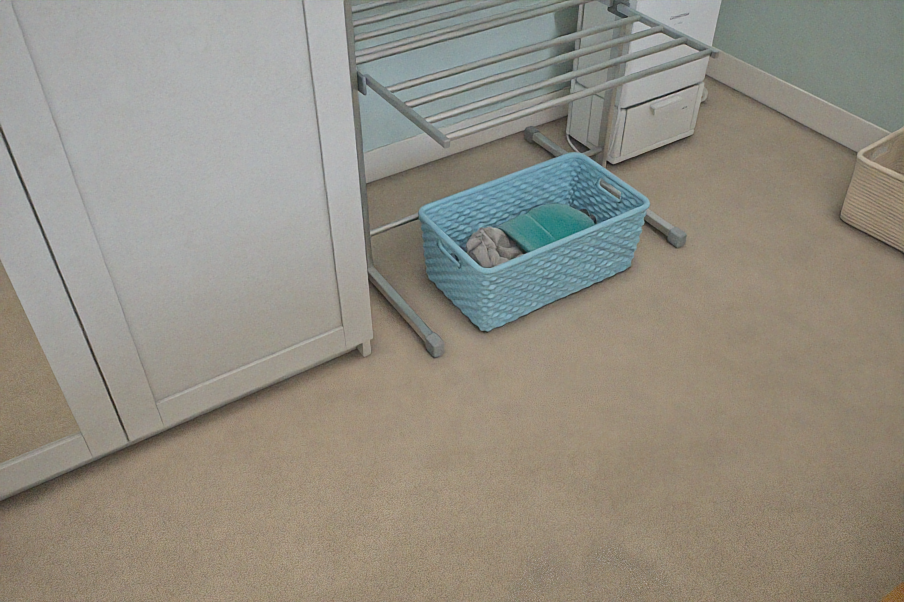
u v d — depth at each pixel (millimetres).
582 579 1335
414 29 2028
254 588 1324
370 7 1846
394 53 1599
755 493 1460
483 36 2157
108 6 1044
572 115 2325
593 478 1485
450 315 1815
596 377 1673
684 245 2005
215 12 1123
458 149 2323
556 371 1686
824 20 2276
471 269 1675
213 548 1379
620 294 1868
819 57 2330
